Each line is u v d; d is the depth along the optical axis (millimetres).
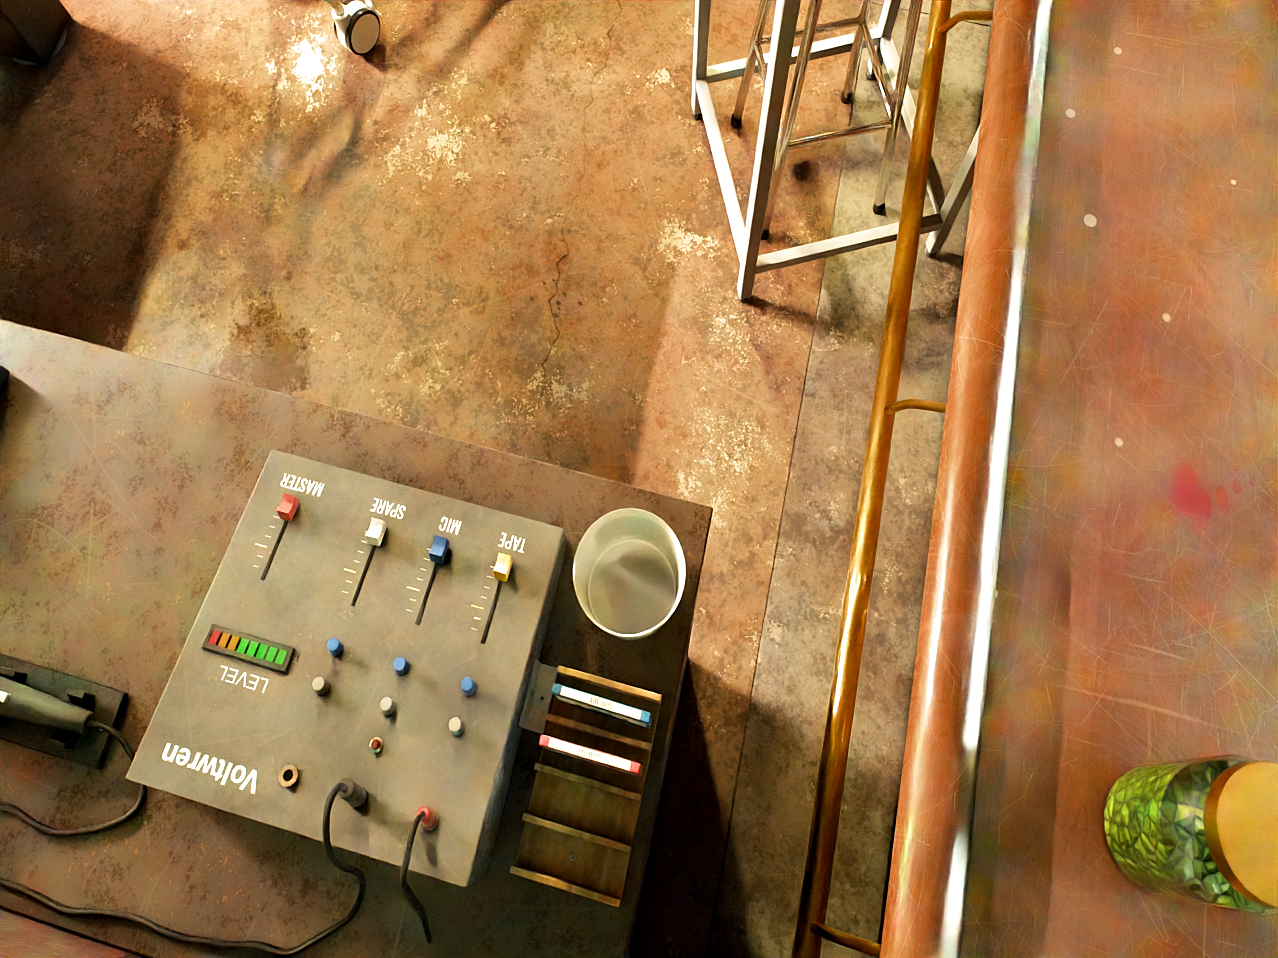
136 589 949
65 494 984
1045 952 673
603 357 2009
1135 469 784
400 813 796
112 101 2256
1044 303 835
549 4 2314
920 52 2238
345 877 859
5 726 901
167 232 2136
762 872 1681
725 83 2225
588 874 849
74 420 1010
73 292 2094
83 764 889
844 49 2098
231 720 829
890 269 2057
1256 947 670
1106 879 686
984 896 685
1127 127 890
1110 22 930
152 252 2121
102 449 999
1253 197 863
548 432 1958
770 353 2001
